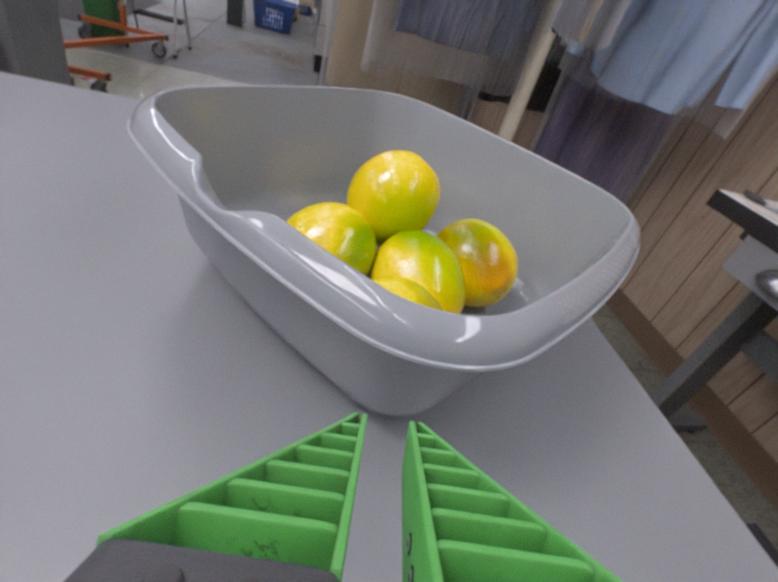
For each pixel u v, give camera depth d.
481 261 0.355
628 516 0.267
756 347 1.080
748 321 1.057
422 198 0.340
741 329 1.074
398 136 0.486
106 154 0.455
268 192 0.410
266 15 5.340
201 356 0.281
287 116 0.394
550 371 0.359
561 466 0.285
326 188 0.463
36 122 0.471
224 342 0.295
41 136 0.450
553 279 0.407
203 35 4.101
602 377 0.370
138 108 0.270
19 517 0.188
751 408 1.336
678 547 0.259
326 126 0.432
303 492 0.079
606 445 0.310
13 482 0.198
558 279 0.401
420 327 0.171
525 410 0.316
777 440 1.261
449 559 0.070
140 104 0.274
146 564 0.055
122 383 0.251
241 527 0.069
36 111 0.491
